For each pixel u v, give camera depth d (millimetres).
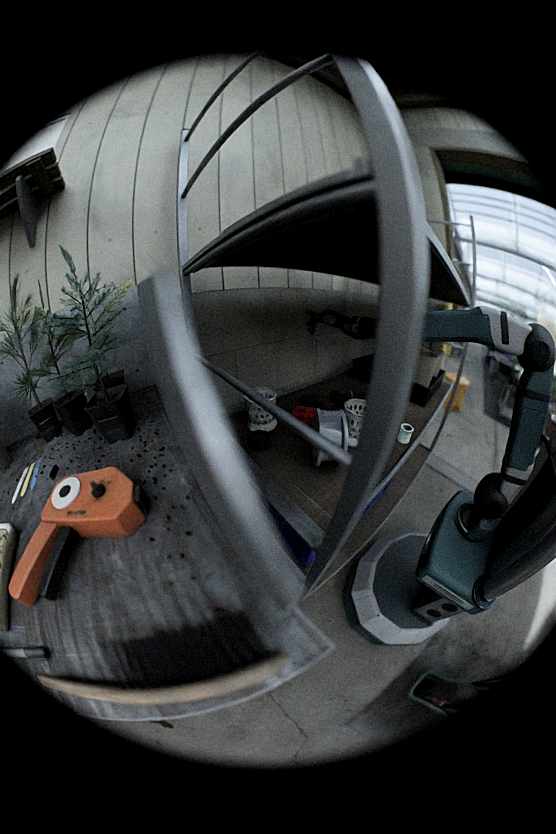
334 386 910
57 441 349
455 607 227
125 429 352
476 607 134
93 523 163
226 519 133
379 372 134
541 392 131
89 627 72
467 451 1319
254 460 537
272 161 432
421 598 391
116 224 328
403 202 64
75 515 157
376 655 351
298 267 596
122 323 476
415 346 113
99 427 321
